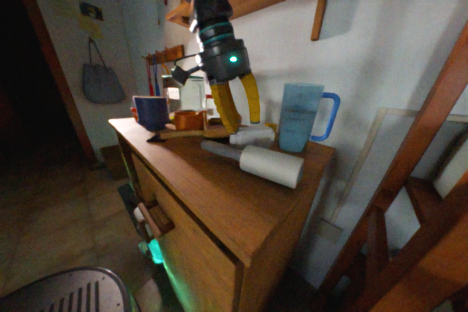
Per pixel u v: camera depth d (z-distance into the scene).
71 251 0.805
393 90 0.333
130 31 1.325
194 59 0.799
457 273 0.123
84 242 0.857
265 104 0.578
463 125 0.280
